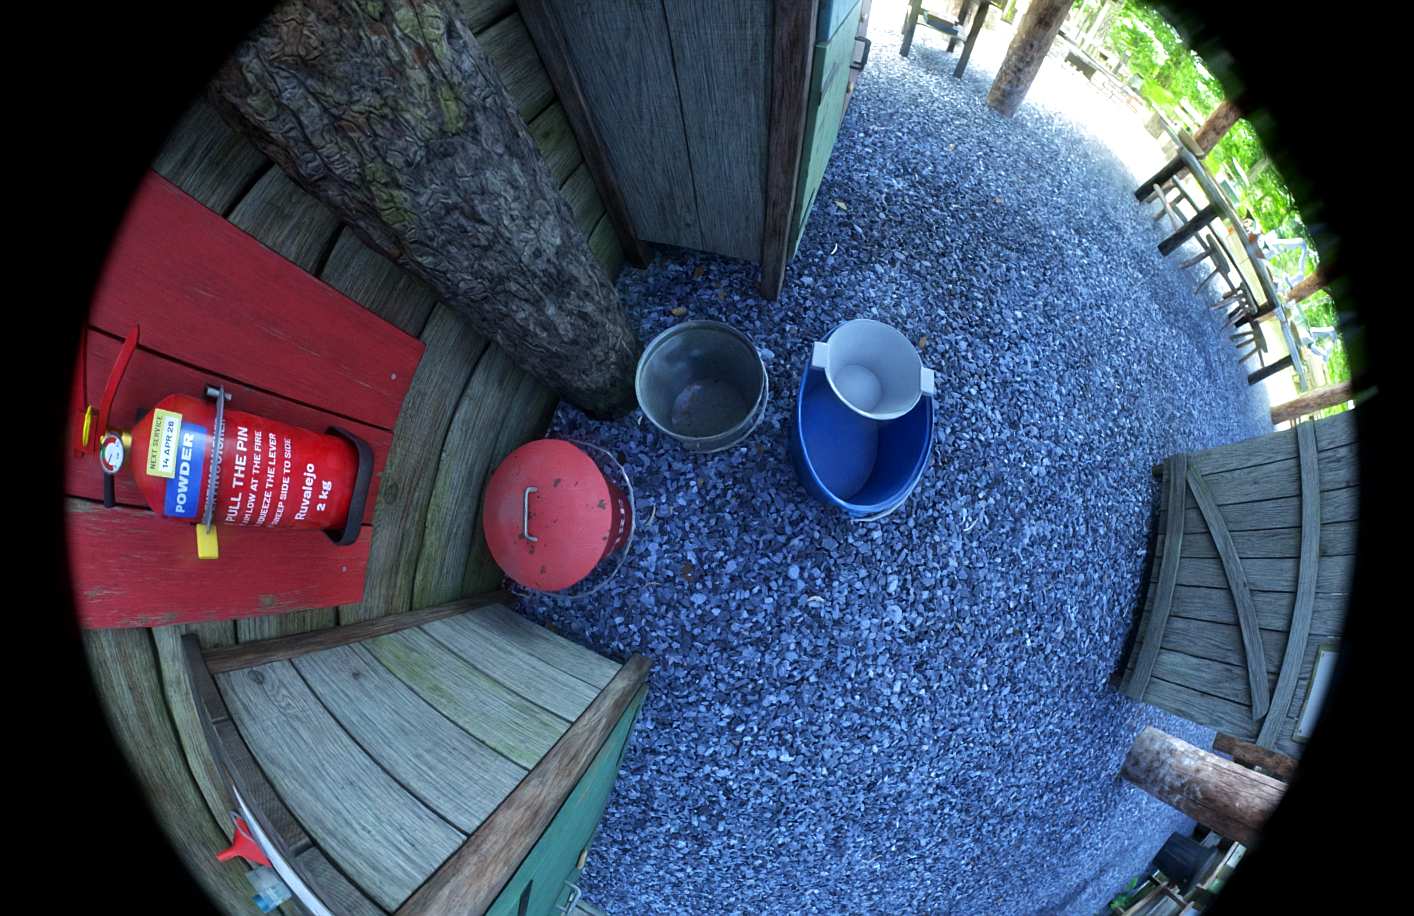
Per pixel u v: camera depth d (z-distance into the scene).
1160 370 0.812
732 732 0.841
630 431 0.935
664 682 0.873
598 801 0.553
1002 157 0.965
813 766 0.817
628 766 0.847
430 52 0.093
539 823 0.275
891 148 0.992
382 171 0.157
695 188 0.621
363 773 0.197
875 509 0.619
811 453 0.893
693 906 0.779
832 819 0.786
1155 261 0.851
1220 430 0.718
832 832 0.785
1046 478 0.838
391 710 0.312
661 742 0.853
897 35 1.139
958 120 0.998
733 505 0.902
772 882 0.767
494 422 0.704
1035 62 0.510
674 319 0.960
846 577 0.862
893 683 0.823
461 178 0.222
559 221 0.375
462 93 0.151
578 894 0.405
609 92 0.394
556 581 0.629
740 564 0.887
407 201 0.200
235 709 0.113
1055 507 0.825
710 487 0.906
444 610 0.640
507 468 0.654
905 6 1.266
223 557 0.166
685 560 0.904
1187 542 0.542
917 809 0.768
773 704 0.843
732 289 0.953
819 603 0.865
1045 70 1.096
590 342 0.592
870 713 0.818
